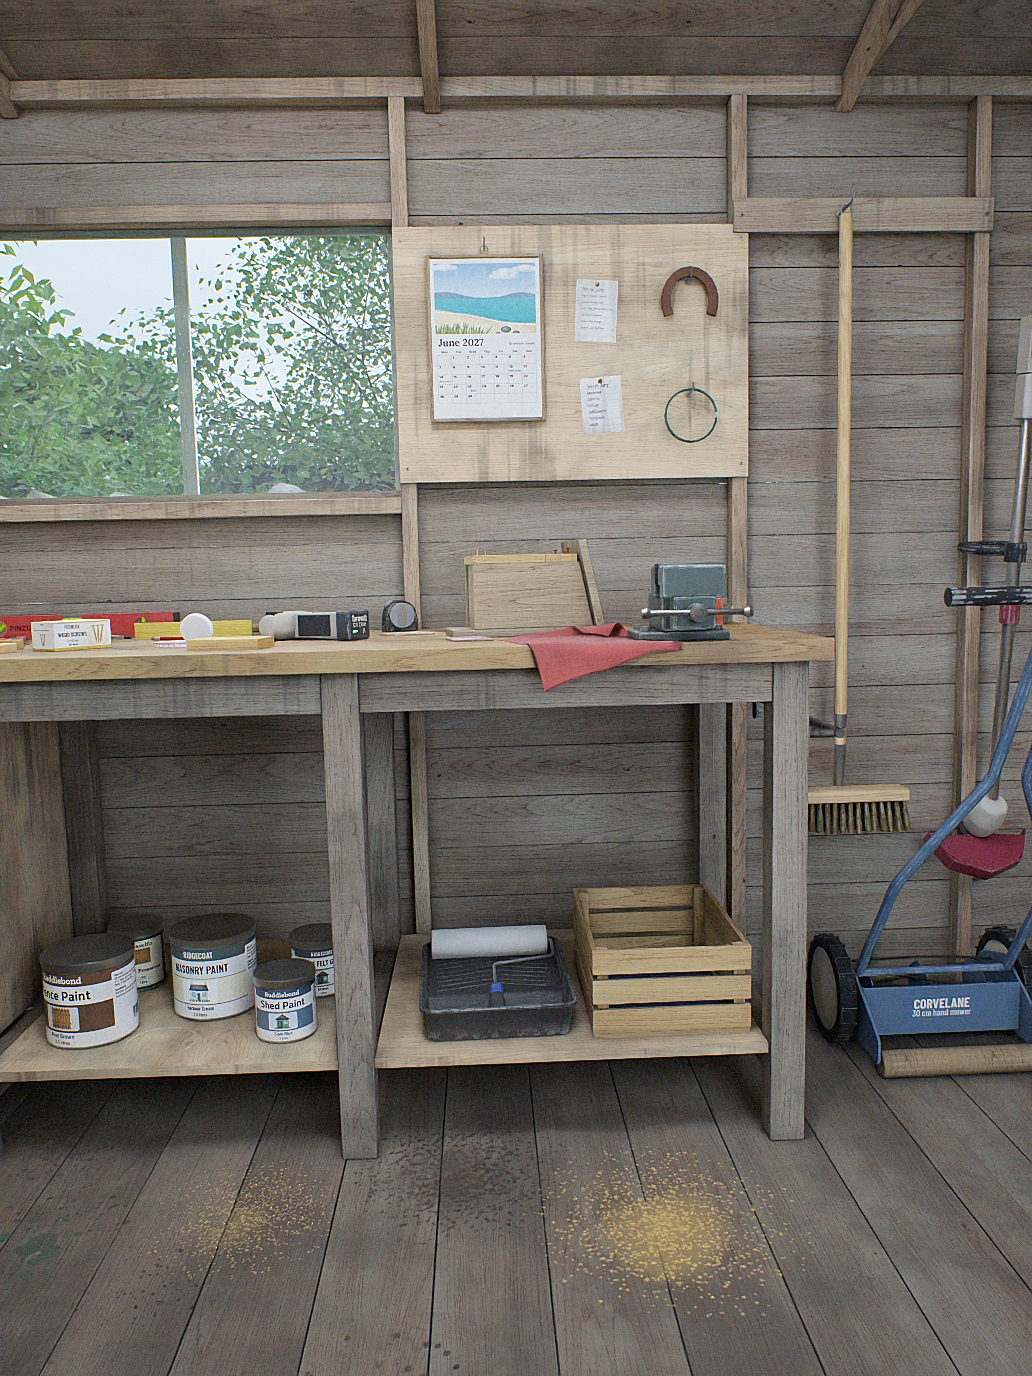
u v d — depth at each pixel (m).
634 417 2.189
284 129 2.146
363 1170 1.672
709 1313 1.328
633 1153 1.706
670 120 2.175
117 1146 1.759
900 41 2.054
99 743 2.275
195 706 1.614
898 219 2.157
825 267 2.228
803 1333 1.288
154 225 2.137
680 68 2.108
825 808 2.228
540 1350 1.271
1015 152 2.210
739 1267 1.415
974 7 1.976
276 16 1.947
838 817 2.249
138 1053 1.737
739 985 1.753
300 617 1.883
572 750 2.319
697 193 2.194
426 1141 1.755
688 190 2.192
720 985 1.752
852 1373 1.221
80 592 2.236
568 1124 1.800
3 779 1.905
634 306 2.164
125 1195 1.616
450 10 1.948
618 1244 1.470
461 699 1.629
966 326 2.233
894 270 2.228
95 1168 1.693
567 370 2.173
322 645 1.711
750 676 1.643
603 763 2.325
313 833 2.317
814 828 2.222
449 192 2.174
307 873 2.326
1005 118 2.201
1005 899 2.399
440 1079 1.973
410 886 2.339
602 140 2.174
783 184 2.199
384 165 2.162
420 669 1.582
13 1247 1.492
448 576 2.264
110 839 2.300
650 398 2.186
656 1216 1.533
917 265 2.229
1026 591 1.501
